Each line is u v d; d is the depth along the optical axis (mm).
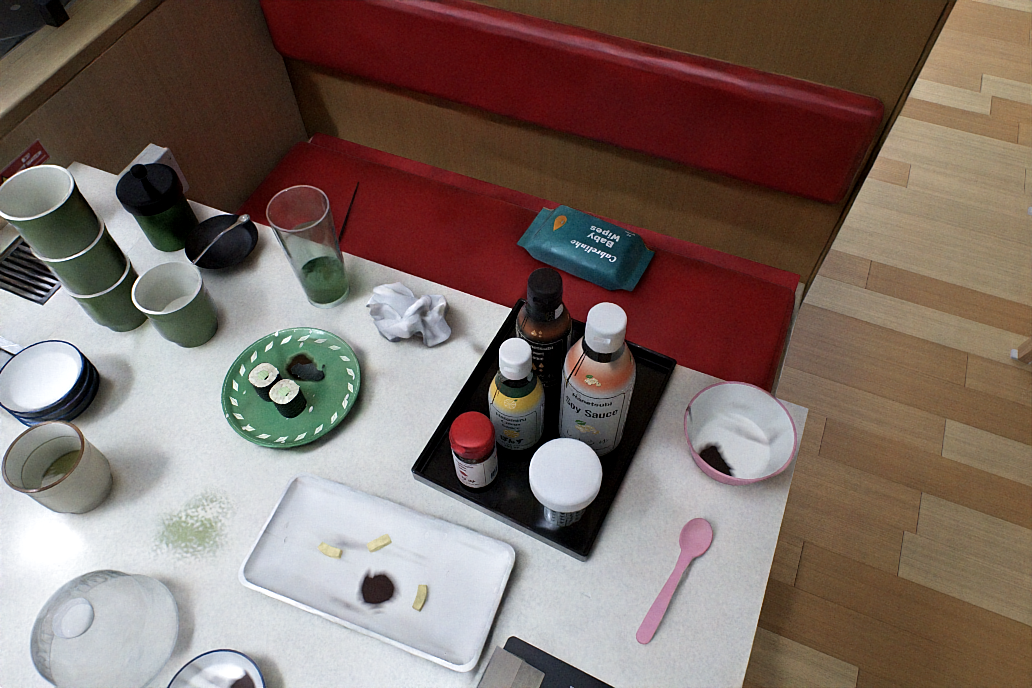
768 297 1225
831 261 1806
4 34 1029
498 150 1357
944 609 1351
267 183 1392
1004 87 2156
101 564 716
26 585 705
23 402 766
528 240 1267
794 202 1181
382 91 1358
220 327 869
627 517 733
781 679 1291
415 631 667
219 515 741
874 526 1439
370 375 829
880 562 1400
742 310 1210
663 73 1029
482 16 1087
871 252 1820
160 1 1078
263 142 1403
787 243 1254
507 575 684
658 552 713
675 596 690
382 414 801
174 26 1116
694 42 1034
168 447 784
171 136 1183
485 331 859
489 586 687
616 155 1253
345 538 719
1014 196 1916
